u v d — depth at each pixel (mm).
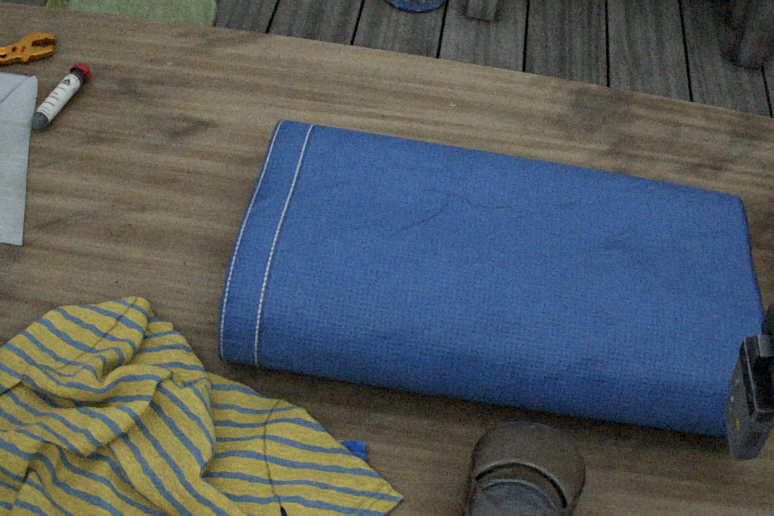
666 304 952
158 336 1000
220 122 1211
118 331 988
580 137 1249
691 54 2785
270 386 985
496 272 959
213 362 997
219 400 966
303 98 1250
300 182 1026
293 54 1302
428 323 930
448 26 2756
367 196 1021
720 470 966
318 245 960
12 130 1174
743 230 1043
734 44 2794
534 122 1259
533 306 940
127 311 998
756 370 562
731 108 2652
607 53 2777
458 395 956
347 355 938
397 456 949
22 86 1224
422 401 990
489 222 1012
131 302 1007
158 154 1169
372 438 959
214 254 1083
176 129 1198
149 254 1075
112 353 952
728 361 927
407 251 965
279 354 945
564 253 988
